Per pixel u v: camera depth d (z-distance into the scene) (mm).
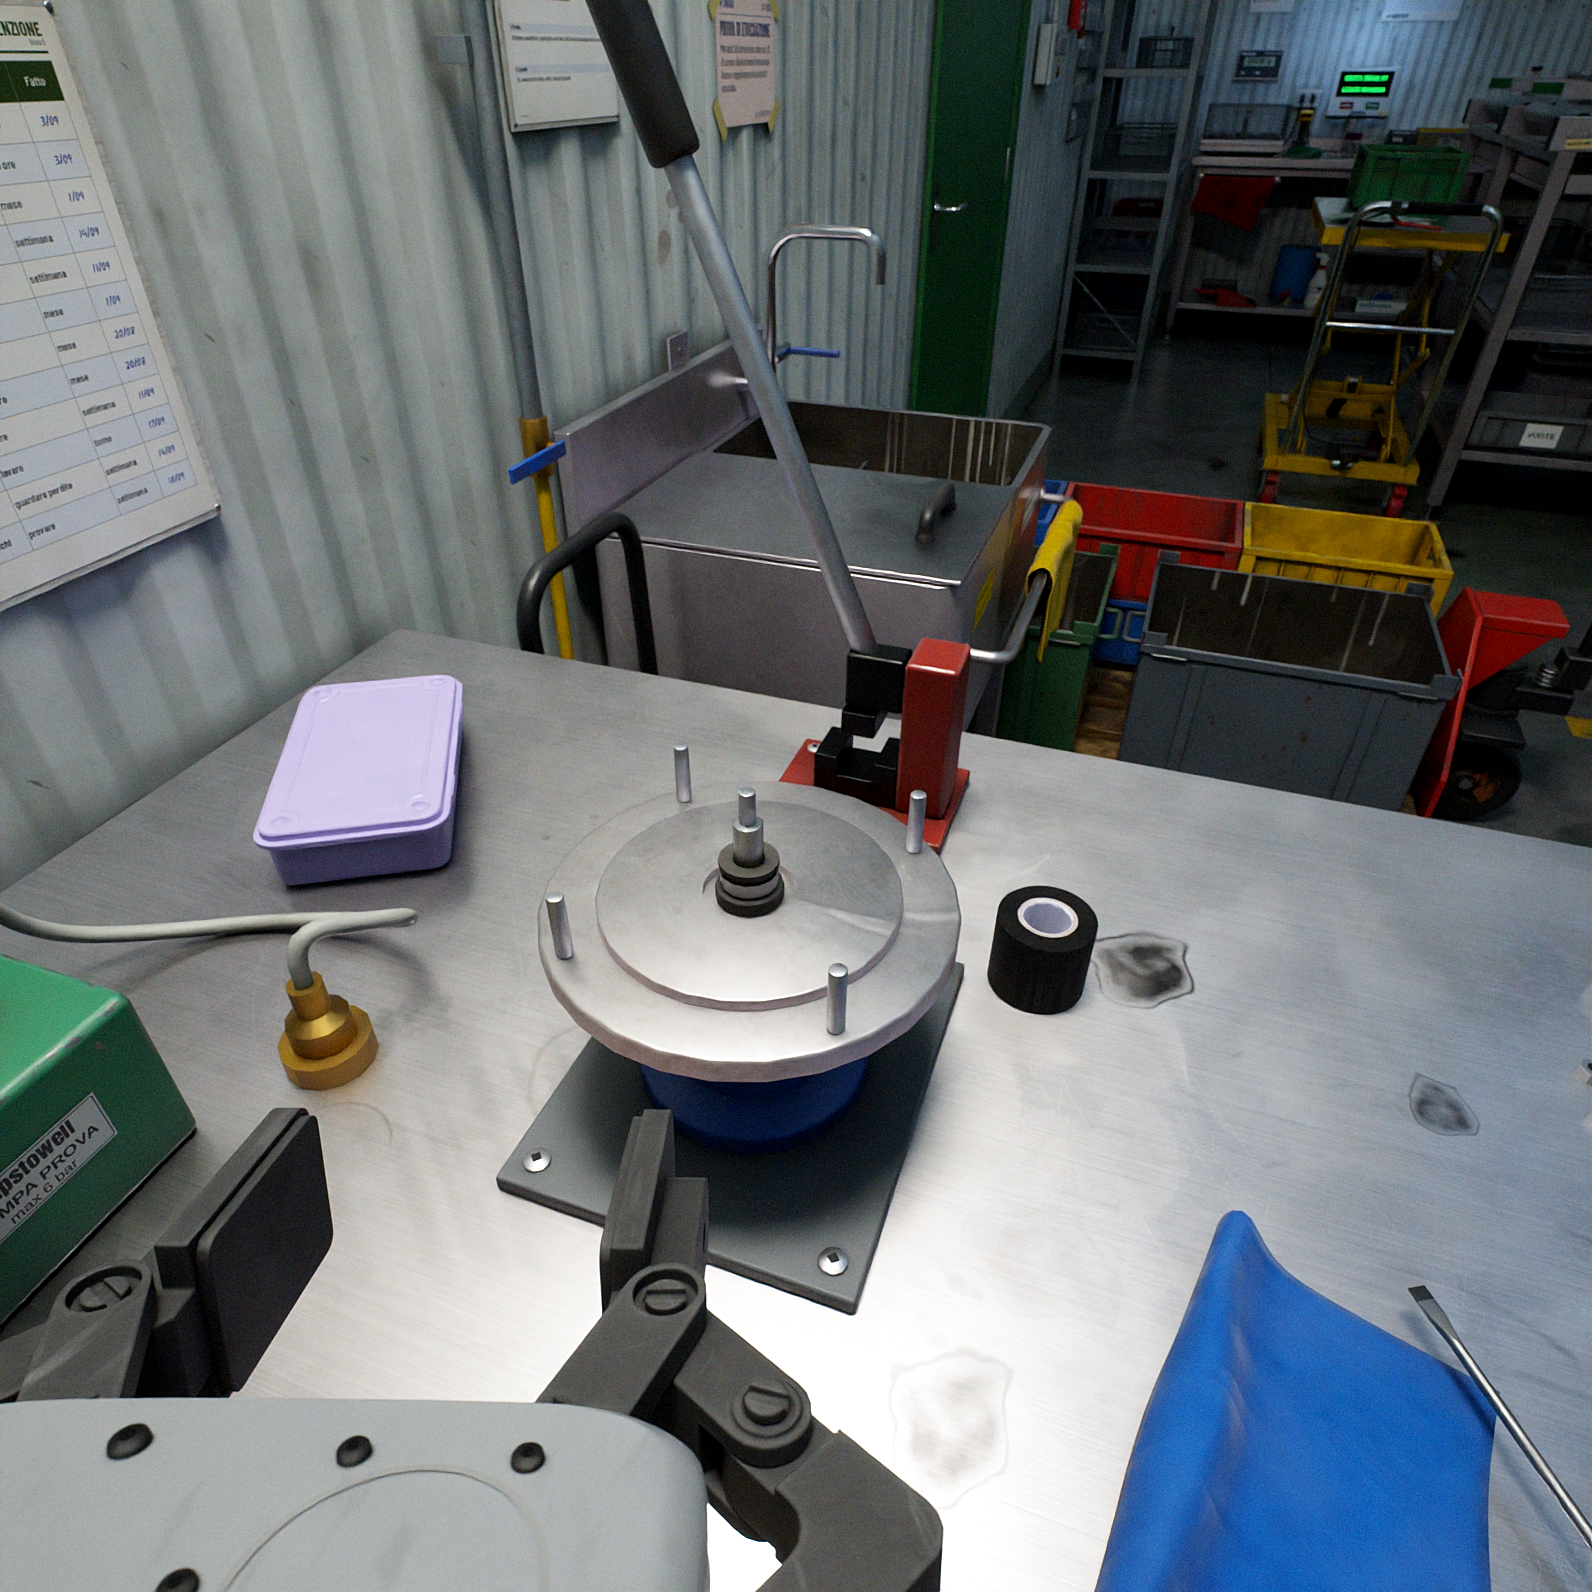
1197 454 4206
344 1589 98
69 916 655
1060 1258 469
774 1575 117
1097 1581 358
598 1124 516
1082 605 2311
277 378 800
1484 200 3621
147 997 599
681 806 541
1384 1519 383
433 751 724
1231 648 2252
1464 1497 389
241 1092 544
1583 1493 392
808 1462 131
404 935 641
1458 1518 384
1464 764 2120
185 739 797
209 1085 548
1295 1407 414
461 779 779
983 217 3047
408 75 861
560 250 1120
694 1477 117
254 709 847
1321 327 3230
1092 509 2536
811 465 1413
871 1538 121
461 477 1038
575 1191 485
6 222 595
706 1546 111
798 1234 468
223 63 712
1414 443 3366
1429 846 713
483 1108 536
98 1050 458
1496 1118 531
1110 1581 352
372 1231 480
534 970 617
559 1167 496
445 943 635
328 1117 531
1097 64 4325
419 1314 448
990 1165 508
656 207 1294
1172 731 1981
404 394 944
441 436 1004
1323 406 4144
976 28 2533
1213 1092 544
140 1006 593
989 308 3418
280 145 766
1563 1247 473
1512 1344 438
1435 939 638
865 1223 472
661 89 529
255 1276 171
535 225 1073
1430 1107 536
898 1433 409
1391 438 3745
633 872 488
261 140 752
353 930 532
